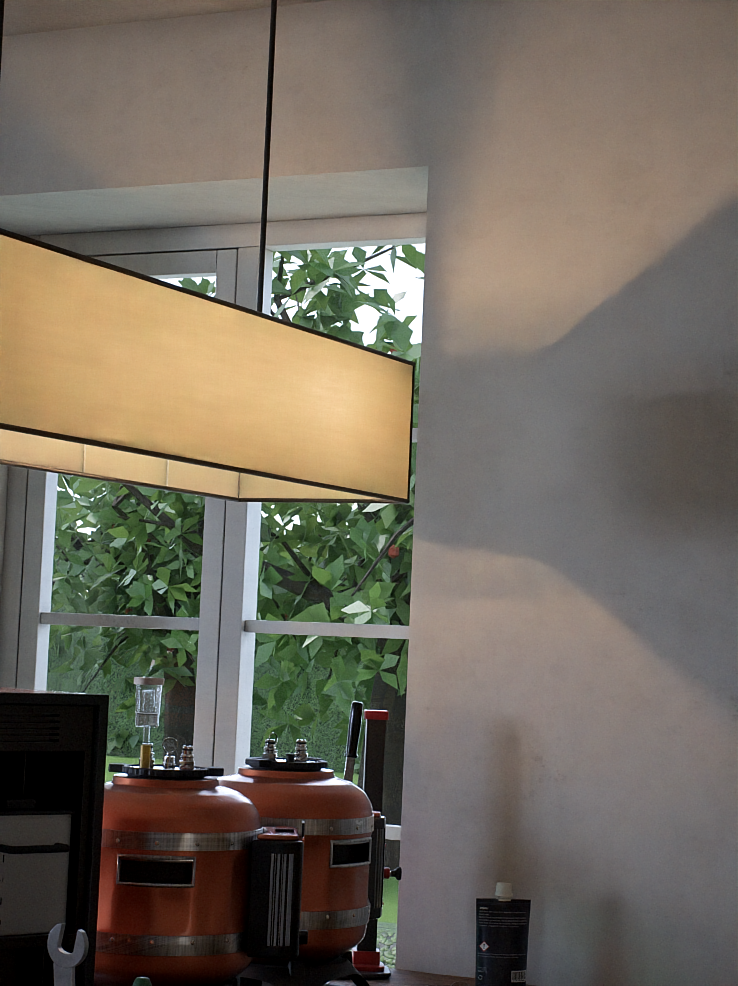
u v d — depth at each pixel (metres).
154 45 4.430
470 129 4.084
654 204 3.902
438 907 3.976
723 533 3.790
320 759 3.494
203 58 4.372
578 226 3.966
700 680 3.786
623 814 3.829
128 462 3.509
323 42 4.247
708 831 3.756
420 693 4.030
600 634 3.878
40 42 4.563
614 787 3.841
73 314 2.776
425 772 4.012
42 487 4.941
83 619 4.868
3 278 2.641
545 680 3.919
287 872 3.056
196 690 4.708
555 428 3.952
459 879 3.962
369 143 4.181
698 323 3.844
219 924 2.997
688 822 3.774
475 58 4.092
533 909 3.891
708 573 3.796
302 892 3.293
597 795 3.855
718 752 3.760
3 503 4.975
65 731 2.722
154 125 4.413
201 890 2.981
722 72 3.865
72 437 2.769
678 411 3.847
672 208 3.885
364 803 3.389
